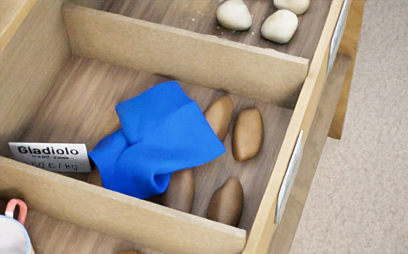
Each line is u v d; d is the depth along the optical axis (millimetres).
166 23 1152
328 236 1757
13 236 901
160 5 1177
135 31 1029
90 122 1041
